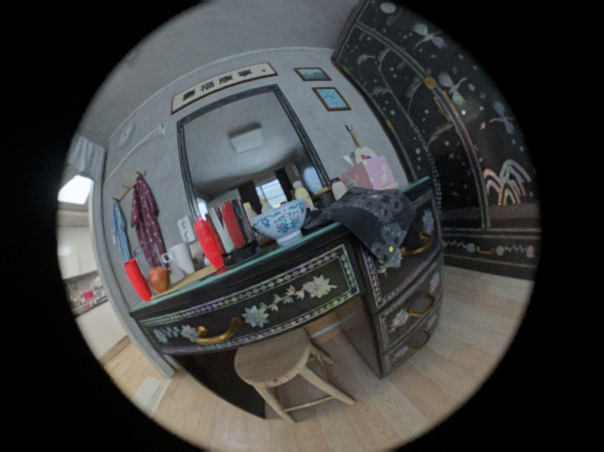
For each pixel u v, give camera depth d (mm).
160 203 527
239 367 252
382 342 253
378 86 550
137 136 450
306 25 373
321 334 671
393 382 246
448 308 387
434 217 283
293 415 229
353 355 490
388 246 205
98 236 305
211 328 188
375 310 244
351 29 278
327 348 603
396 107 551
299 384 410
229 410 232
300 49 665
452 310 357
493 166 172
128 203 466
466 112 183
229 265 219
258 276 206
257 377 213
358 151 691
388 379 273
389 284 250
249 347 339
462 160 344
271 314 208
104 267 311
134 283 154
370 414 146
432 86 258
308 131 667
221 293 194
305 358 261
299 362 245
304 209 267
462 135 277
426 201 275
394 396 179
